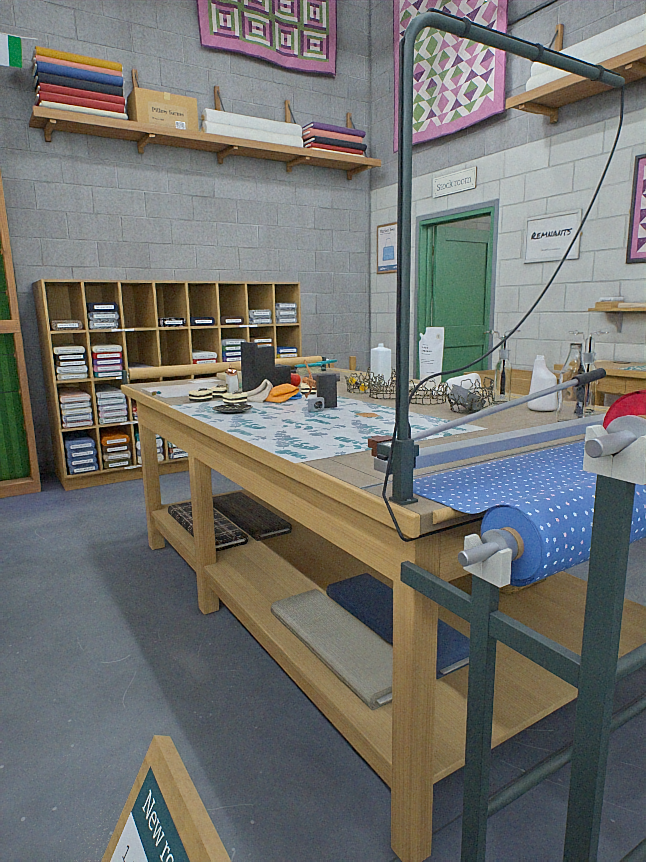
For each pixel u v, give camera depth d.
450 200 4.857
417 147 5.112
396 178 5.400
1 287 3.883
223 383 2.952
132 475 4.366
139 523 3.469
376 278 5.855
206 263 4.986
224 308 4.982
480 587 0.938
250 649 2.165
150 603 2.517
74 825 1.434
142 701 1.886
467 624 1.908
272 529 2.657
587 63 1.192
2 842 1.391
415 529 1.044
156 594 2.596
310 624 1.835
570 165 3.890
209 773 1.588
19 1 3.965
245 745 1.688
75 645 2.209
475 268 5.638
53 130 4.203
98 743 1.706
